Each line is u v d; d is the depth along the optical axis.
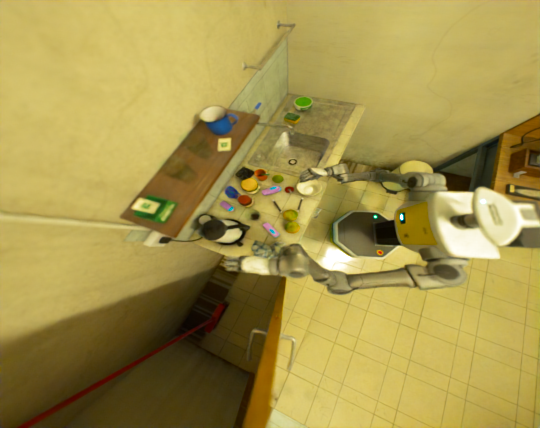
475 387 1.315
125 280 0.748
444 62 0.899
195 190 0.596
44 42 0.314
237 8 0.638
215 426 1.023
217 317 1.548
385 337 1.473
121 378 1.088
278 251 0.910
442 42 0.829
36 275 0.459
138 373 1.175
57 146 0.387
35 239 0.425
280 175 1.088
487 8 0.693
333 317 1.559
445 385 1.334
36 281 0.465
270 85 1.083
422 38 0.838
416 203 0.778
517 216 0.454
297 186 1.028
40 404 0.648
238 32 0.690
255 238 1.009
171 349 1.452
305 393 1.399
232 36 0.674
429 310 1.507
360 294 1.600
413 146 1.526
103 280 0.650
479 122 1.138
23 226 0.396
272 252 0.934
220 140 0.653
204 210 1.052
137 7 0.401
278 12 0.852
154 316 1.107
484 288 1.523
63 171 0.415
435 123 1.246
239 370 1.469
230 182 1.157
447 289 1.547
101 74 0.398
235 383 1.339
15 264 0.413
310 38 0.989
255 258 0.607
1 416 0.542
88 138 0.428
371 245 1.505
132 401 1.010
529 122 1.027
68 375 0.704
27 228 0.404
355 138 1.666
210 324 1.539
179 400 1.095
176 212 0.573
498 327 1.422
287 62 1.146
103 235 0.572
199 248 1.241
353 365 1.430
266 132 1.275
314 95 1.348
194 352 1.499
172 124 0.614
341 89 1.228
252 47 0.800
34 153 0.362
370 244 1.509
